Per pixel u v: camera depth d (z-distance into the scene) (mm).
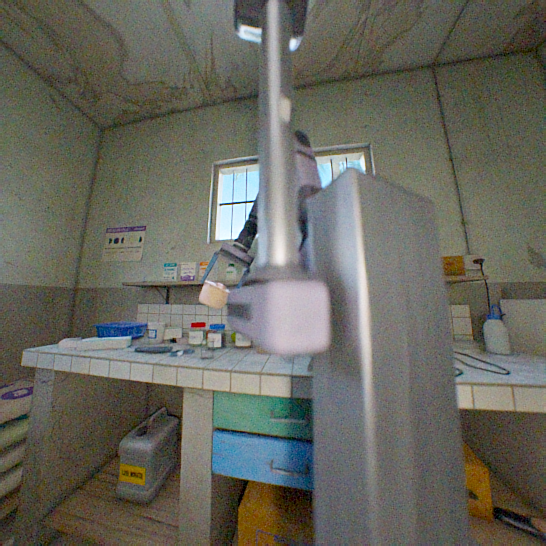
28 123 1225
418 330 212
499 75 1143
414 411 191
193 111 1557
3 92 1108
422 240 242
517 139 1070
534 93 1089
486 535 519
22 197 1201
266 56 256
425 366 209
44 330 1302
